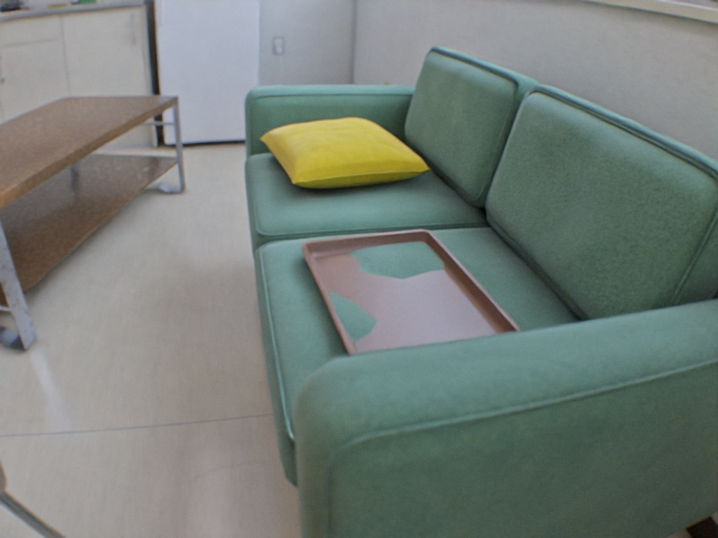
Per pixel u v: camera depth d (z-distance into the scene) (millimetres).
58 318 1408
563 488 485
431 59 1371
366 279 873
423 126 1361
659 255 632
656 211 636
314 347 715
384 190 1223
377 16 2764
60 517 862
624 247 673
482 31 1623
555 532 550
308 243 929
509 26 1455
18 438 1011
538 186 895
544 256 850
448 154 1229
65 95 2519
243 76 2678
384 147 1205
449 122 1228
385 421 399
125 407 1139
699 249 591
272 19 3115
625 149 696
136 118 1747
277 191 1188
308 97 1463
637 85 986
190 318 1461
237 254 1799
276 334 767
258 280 907
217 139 2823
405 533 456
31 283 1273
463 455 413
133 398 1167
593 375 449
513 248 989
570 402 437
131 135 2802
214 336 1398
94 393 1166
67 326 1380
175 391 1202
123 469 986
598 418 446
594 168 746
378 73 2851
